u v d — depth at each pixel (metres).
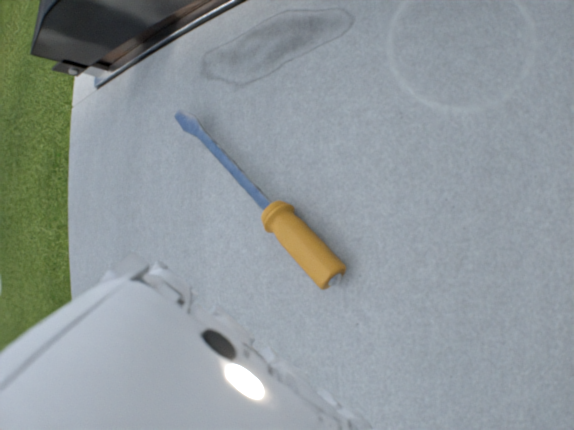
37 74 2.875
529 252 0.213
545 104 0.208
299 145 0.308
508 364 0.214
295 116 0.311
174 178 0.388
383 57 0.271
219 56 0.363
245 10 0.348
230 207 0.345
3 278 3.112
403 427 0.250
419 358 0.248
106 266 0.454
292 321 0.305
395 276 0.261
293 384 0.066
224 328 0.066
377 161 0.272
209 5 0.369
